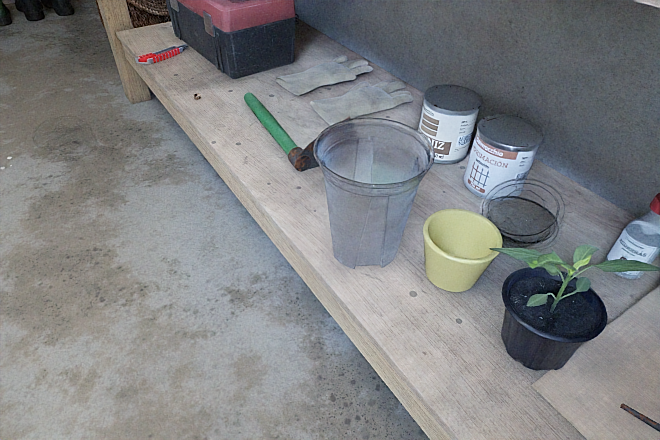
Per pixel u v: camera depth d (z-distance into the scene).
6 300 0.963
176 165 1.326
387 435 0.771
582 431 0.532
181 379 0.838
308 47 1.356
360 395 0.821
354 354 0.882
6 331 0.907
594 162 0.903
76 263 1.042
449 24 1.079
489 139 0.779
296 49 1.344
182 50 1.313
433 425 0.586
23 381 0.831
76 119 1.504
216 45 1.177
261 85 1.171
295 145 0.917
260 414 0.793
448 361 0.601
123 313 0.943
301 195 0.848
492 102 1.056
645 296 0.680
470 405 0.557
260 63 1.208
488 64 1.028
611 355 0.606
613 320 0.653
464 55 1.075
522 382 0.581
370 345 0.662
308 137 0.994
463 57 1.080
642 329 0.637
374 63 1.367
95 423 0.777
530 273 0.606
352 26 1.391
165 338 0.901
